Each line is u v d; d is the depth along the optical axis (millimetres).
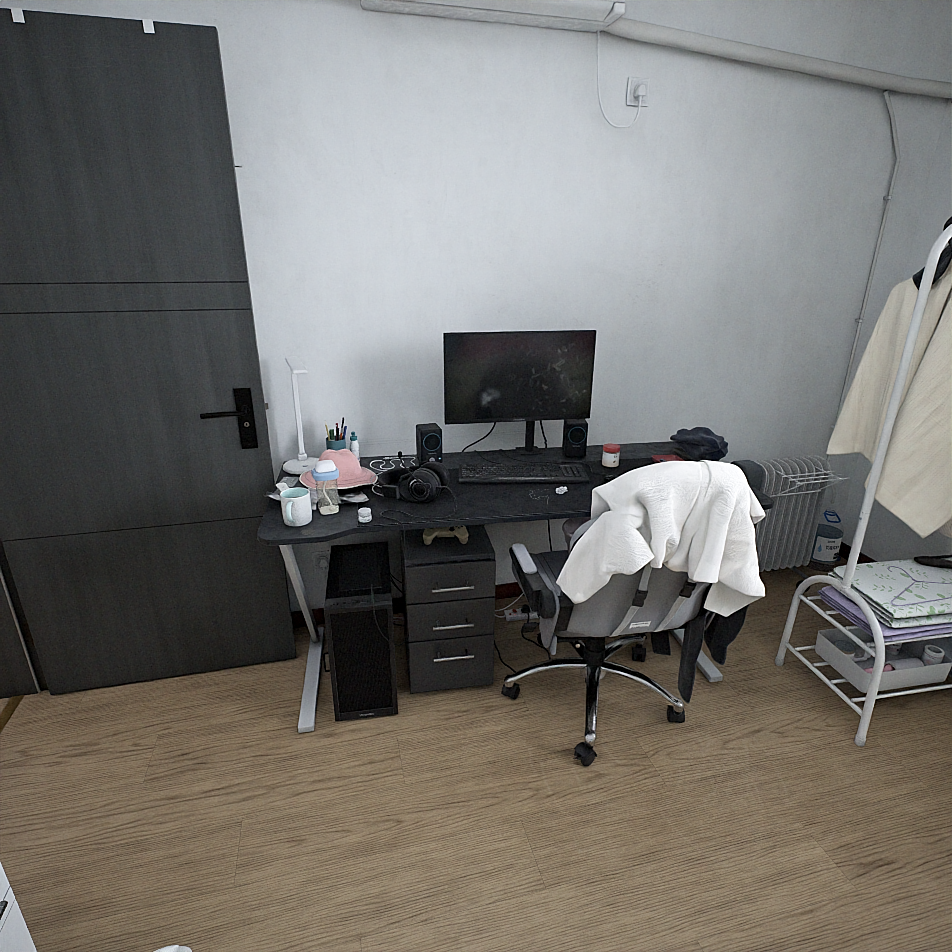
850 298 2626
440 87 1947
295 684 2178
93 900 1458
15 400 1758
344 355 2170
